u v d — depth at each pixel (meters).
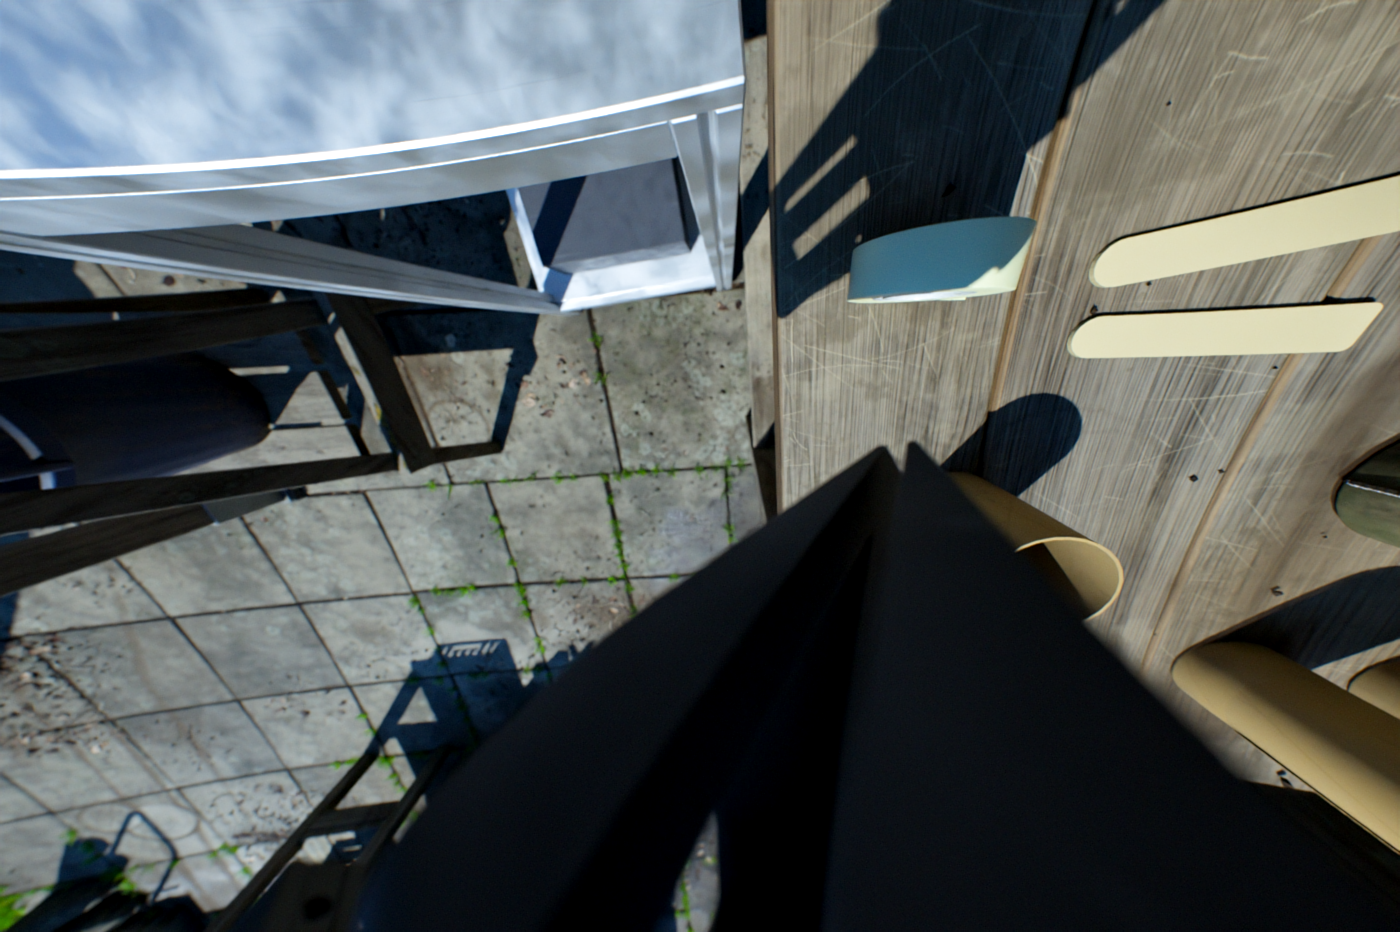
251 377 0.669
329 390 0.677
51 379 0.516
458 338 0.957
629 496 1.110
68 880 1.790
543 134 0.160
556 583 1.247
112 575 1.259
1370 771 0.169
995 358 0.161
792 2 0.124
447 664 1.383
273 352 0.652
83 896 1.751
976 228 0.096
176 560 1.238
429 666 1.397
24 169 0.171
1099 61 0.128
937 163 0.137
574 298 0.765
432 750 1.568
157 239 0.263
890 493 0.060
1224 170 0.138
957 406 0.169
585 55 0.146
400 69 0.151
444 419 1.041
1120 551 0.193
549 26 0.144
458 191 0.204
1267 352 0.155
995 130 0.134
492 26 0.145
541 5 0.142
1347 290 0.151
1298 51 0.128
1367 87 0.131
